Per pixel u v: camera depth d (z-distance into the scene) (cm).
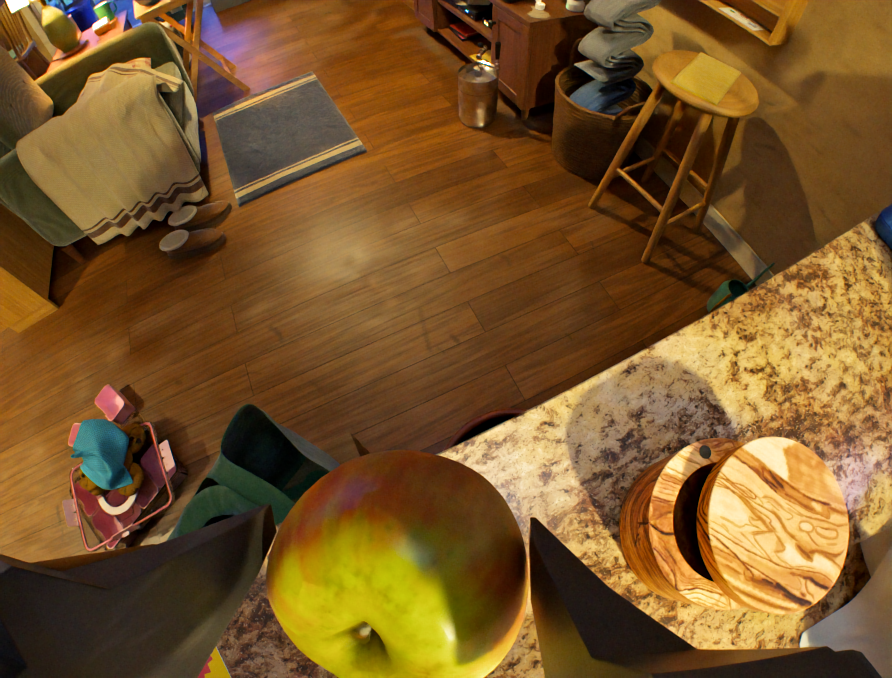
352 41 226.7
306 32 238.7
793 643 21.2
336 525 9.4
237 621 24.5
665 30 123.4
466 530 9.6
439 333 136.7
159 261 158.6
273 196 168.9
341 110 192.9
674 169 153.3
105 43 141.8
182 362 137.4
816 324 31.4
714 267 142.7
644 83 142.2
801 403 28.5
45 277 149.6
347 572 8.8
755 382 29.6
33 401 134.0
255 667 23.1
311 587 9.0
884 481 25.0
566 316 136.9
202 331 142.3
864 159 82.9
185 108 159.6
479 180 165.3
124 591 6.8
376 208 161.5
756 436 27.8
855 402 28.1
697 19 109.5
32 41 217.9
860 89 75.1
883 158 77.7
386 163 172.8
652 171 153.7
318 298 145.0
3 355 144.7
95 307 151.2
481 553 9.4
